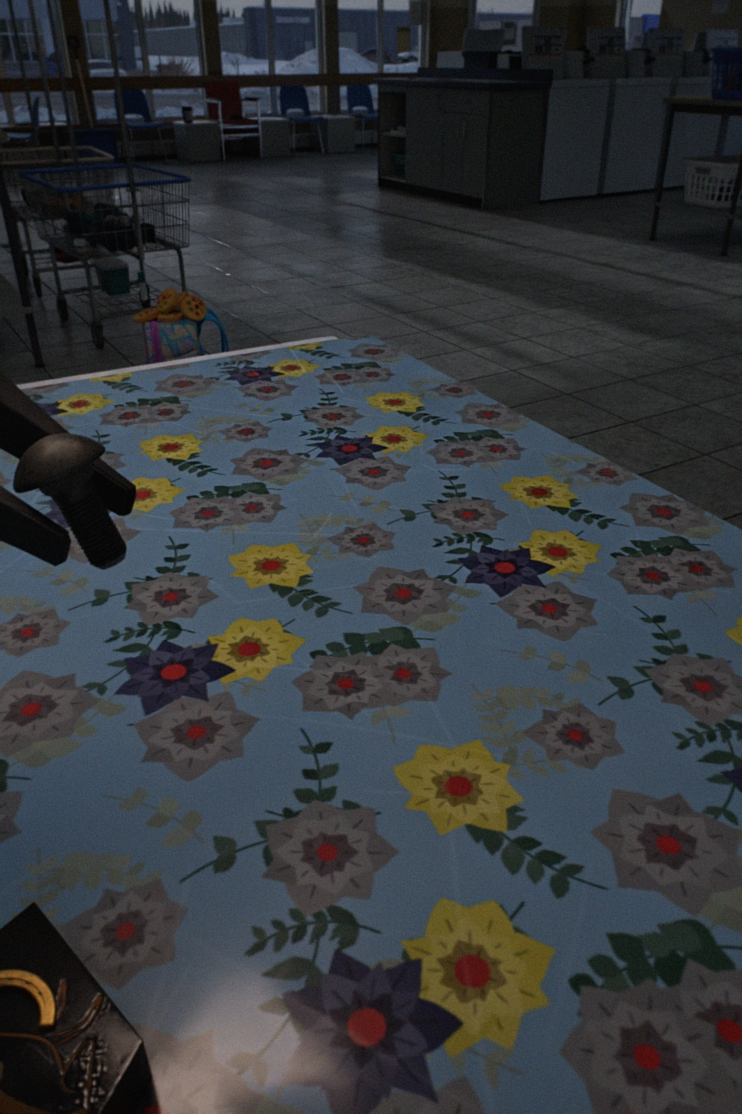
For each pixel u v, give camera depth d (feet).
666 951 1.407
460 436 3.308
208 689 1.991
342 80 36.039
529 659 2.087
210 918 1.463
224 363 4.099
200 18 32.533
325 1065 1.250
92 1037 1.188
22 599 2.323
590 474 3.006
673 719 1.898
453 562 2.487
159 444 3.247
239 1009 1.323
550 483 2.944
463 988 1.352
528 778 1.744
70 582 2.397
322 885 1.521
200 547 2.566
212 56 33.170
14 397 0.972
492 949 1.411
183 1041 1.281
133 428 3.387
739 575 2.422
